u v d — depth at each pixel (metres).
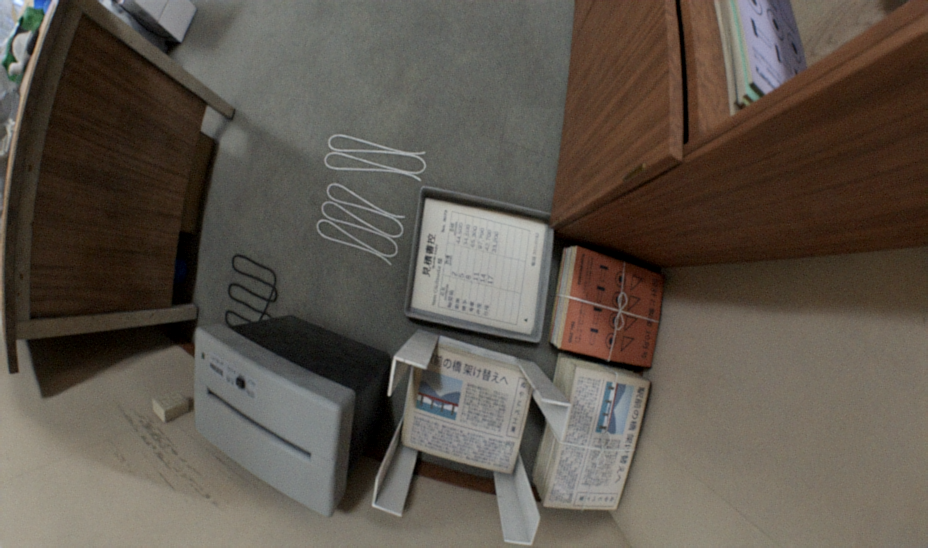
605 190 0.401
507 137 0.765
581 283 0.656
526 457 0.742
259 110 0.767
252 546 0.307
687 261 0.536
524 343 0.751
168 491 0.277
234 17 0.779
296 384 0.403
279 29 0.775
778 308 0.303
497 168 0.763
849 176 0.095
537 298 0.751
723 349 0.424
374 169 0.759
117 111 0.327
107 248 0.365
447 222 0.751
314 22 0.775
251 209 0.758
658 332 0.659
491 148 0.764
